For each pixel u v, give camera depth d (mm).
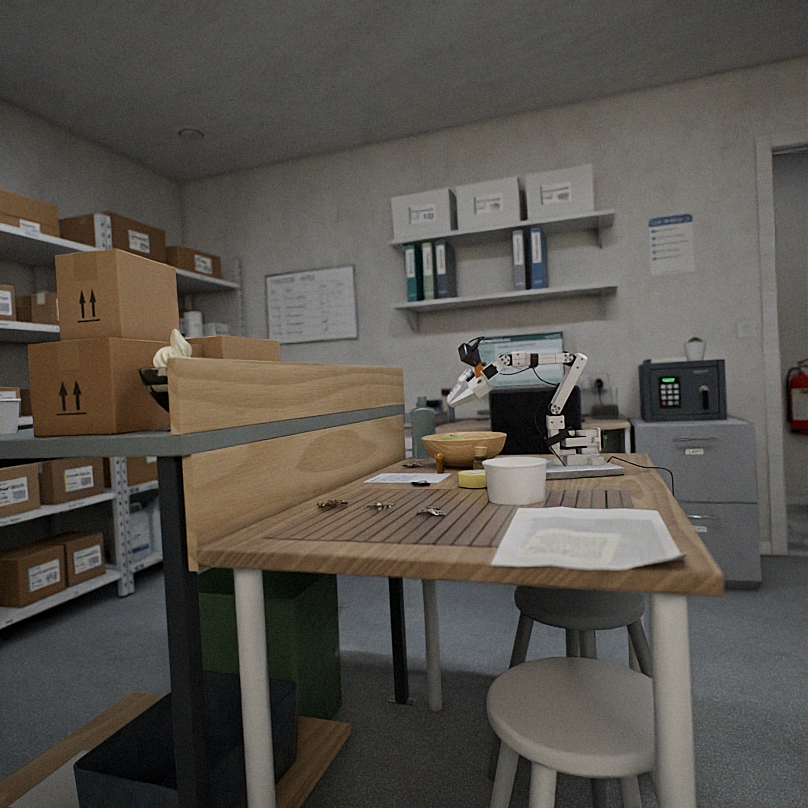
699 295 3015
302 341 3747
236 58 2585
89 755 1045
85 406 937
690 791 654
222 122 3181
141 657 2156
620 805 1286
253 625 832
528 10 2359
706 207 2989
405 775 1423
